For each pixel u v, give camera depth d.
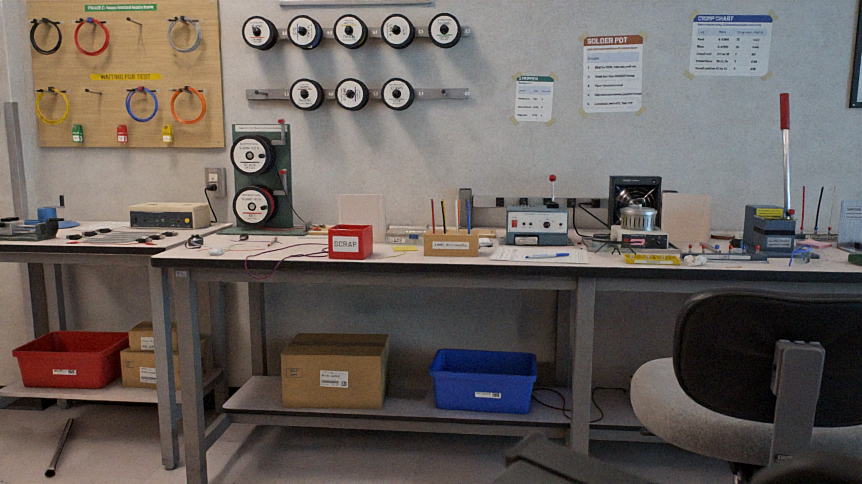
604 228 2.609
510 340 2.719
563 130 2.564
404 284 2.005
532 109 2.561
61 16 2.664
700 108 2.502
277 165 2.526
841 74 2.435
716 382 1.138
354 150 2.655
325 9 2.577
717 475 2.339
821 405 1.103
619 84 2.515
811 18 2.415
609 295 2.650
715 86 2.484
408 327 2.752
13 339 2.837
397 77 2.592
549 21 2.504
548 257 2.000
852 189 2.496
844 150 2.477
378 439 2.607
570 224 2.619
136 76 2.674
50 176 2.797
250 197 2.463
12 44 2.667
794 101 2.466
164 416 2.327
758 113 2.485
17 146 2.702
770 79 2.462
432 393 2.549
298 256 2.004
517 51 2.533
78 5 2.650
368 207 2.237
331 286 2.756
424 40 2.560
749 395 1.131
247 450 2.515
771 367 1.105
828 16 2.408
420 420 2.341
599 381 2.711
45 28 2.678
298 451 2.508
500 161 2.606
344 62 2.603
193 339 2.093
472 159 2.615
